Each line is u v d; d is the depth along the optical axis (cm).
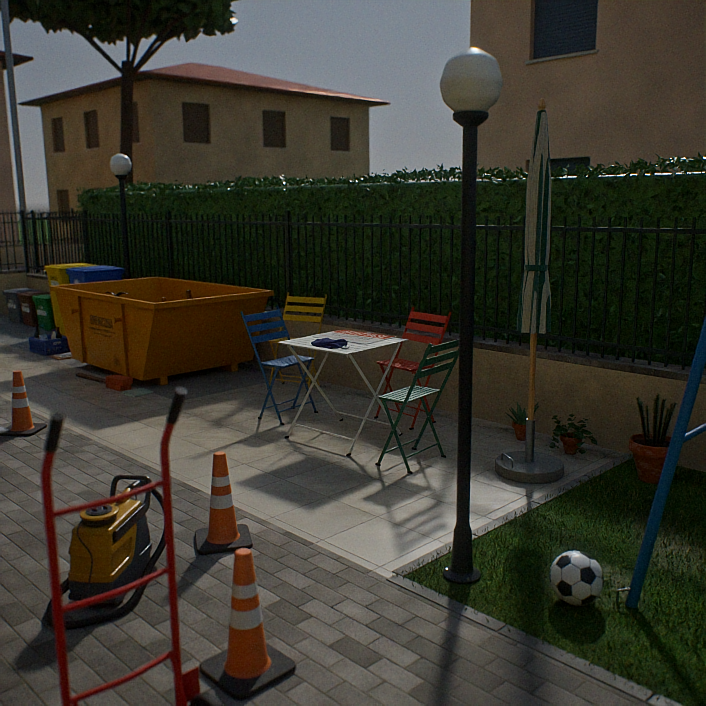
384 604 315.8
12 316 1100.1
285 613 309.6
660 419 451.0
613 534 380.1
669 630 291.8
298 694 258.5
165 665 275.5
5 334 991.0
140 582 213.2
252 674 264.9
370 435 545.5
